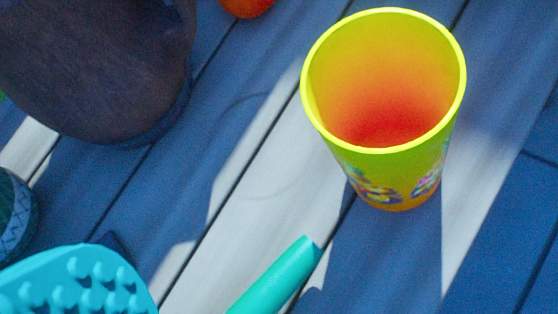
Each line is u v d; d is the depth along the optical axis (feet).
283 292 1.037
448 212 1.159
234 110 1.397
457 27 1.318
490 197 1.148
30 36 0.980
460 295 3.596
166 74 1.249
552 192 3.687
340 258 1.182
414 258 1.142
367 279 1.151
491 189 1.154
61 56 1.043
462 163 1.190
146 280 1.283
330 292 1.160
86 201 1.409
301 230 1.230
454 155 1.202
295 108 1.352
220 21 1.517
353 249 1.182
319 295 1.164
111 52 1.112
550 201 3.669
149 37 1.182
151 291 1.270
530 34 1.262
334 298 1.154
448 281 1.108
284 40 1.438
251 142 1.349
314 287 1.173
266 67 1.421
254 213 1.275
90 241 1.363
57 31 1.003
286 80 1.390
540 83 1.212
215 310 1.212
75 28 1.024
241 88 1.417
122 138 1.315
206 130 1.396
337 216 1.221
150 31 1.184
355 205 1.218
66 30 1.014
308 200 1.252
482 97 1.235
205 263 1.260
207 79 1.456
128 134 1.303
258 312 1.024
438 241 1.142
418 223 1.167
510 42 1.267
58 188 1.447
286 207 1.260
